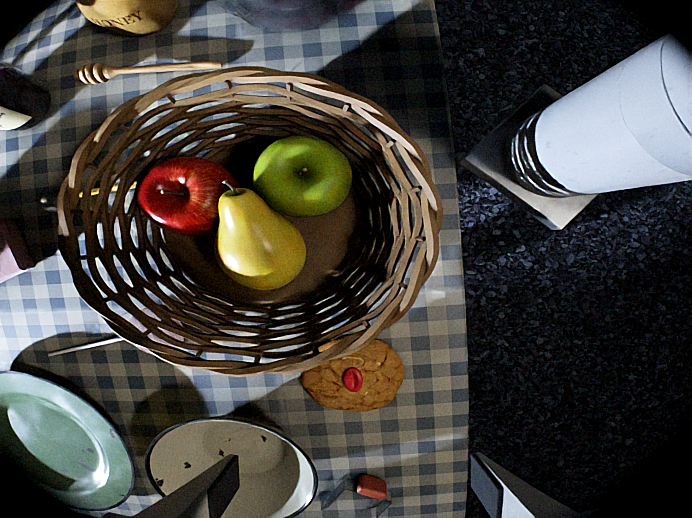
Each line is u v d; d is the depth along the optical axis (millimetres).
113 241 277
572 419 1102
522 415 1104
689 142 134
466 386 332
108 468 328
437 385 332
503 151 300
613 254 1063
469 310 1083
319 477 342
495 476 117
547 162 241
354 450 339
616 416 1099
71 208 249
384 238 286
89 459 340
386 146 248
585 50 1019
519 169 281
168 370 337
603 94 171
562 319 1079
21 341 338
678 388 1096
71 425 337
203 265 321
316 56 313
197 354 256
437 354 330
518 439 1117
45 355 339
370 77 313
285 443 335
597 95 176
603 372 1100
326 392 320
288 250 262
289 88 242
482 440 1115
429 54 311
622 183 205
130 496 350
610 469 1131
